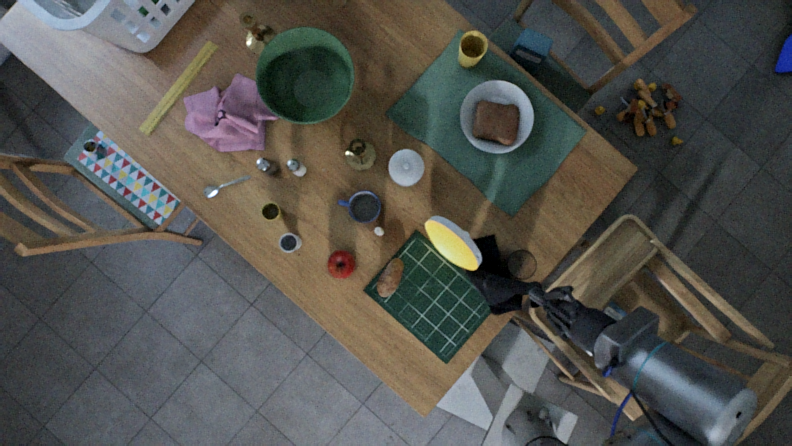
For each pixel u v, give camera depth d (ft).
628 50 6.394
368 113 3.878
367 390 6.230
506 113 3.782
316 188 3.856
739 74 6.383
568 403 6.226
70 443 6.205
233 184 3.856
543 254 3.838
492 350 6.207
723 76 6.382
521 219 3.848
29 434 6.208
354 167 3.847
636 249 3.859
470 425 6.215
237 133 3.812
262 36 3.816
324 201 3.852
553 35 6.400
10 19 3.904
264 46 3.865
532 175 3.851
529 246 3.840
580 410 6.223
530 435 3.751
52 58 3.893
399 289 3.818
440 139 3.857
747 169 6.337
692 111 6.365
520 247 3.820
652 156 6.342
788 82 6.380
